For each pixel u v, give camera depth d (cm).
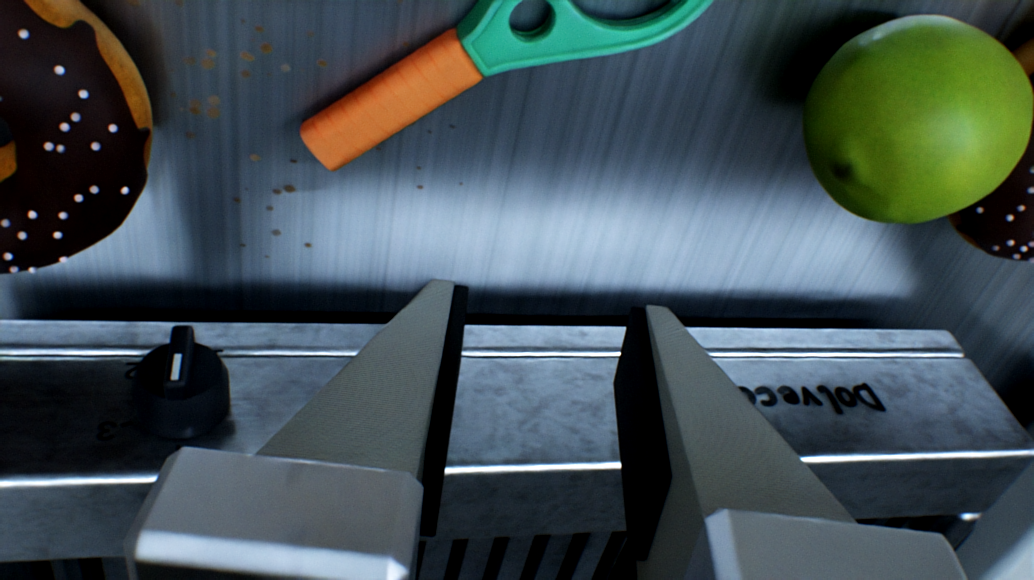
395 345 10.0
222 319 34.4
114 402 29.0
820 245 37.4
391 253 33.7
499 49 27.5
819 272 38.5
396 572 6.6
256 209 31.3
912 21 27.7
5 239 25.6
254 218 31.5
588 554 45.4
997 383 46.6
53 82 22.9
